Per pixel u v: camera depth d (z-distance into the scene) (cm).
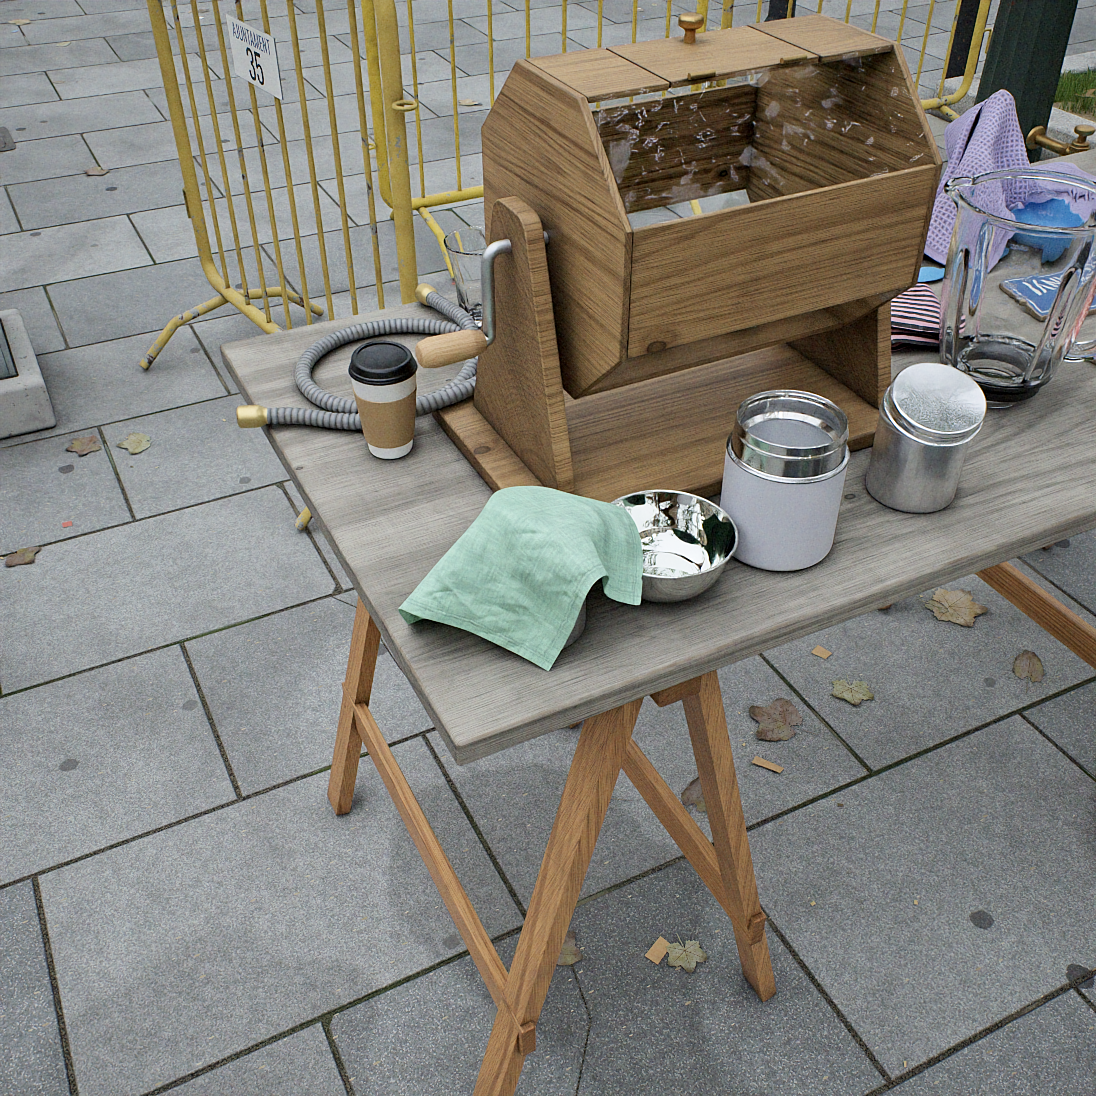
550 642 92.6
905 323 134.2
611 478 111.4
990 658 204.3
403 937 161.1
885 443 108.1
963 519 109.4
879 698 196.7
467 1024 151.1
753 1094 144.1
